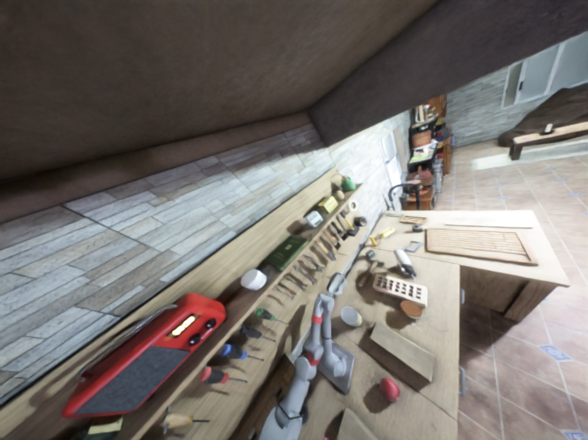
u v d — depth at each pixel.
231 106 0.382
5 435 0.252
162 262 0.408
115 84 0.194
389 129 1.697
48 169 0.286
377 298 0.857
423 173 1.998
